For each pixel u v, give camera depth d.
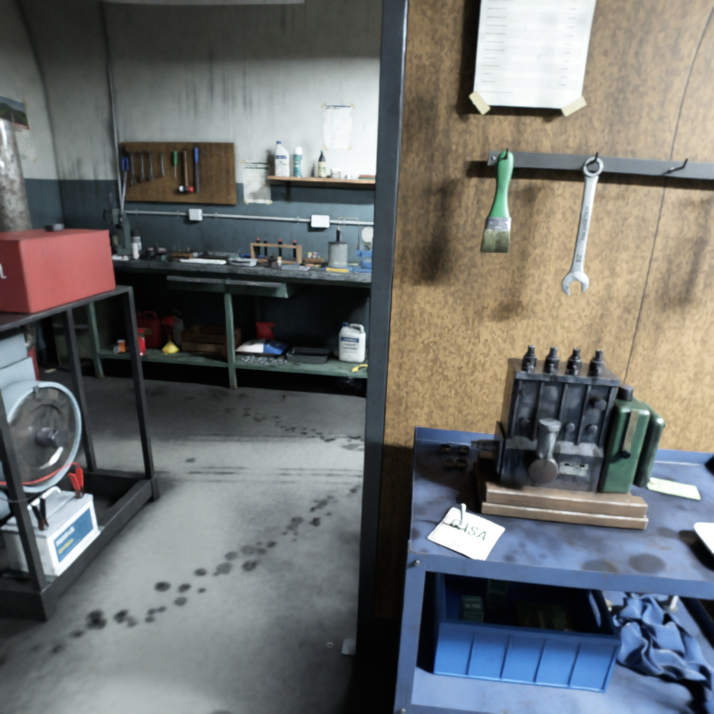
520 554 0.808
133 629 1.560
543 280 1.081
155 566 1.841
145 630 1.560
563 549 0.823
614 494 0.944
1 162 1.729
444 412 1.213
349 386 3.582
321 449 2.743
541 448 0.848
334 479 2.456
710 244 1.014
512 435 0.888
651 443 0.855
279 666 1.466
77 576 1.763
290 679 1.426
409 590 0.775
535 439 0.889
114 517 1.925
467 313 1.124
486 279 1.094
